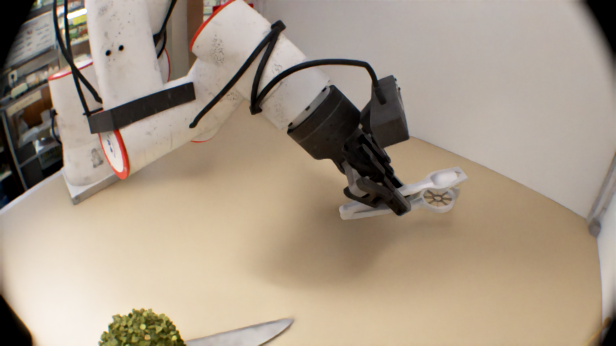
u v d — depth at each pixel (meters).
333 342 0.290
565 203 0.489
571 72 0.379
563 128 0.440
